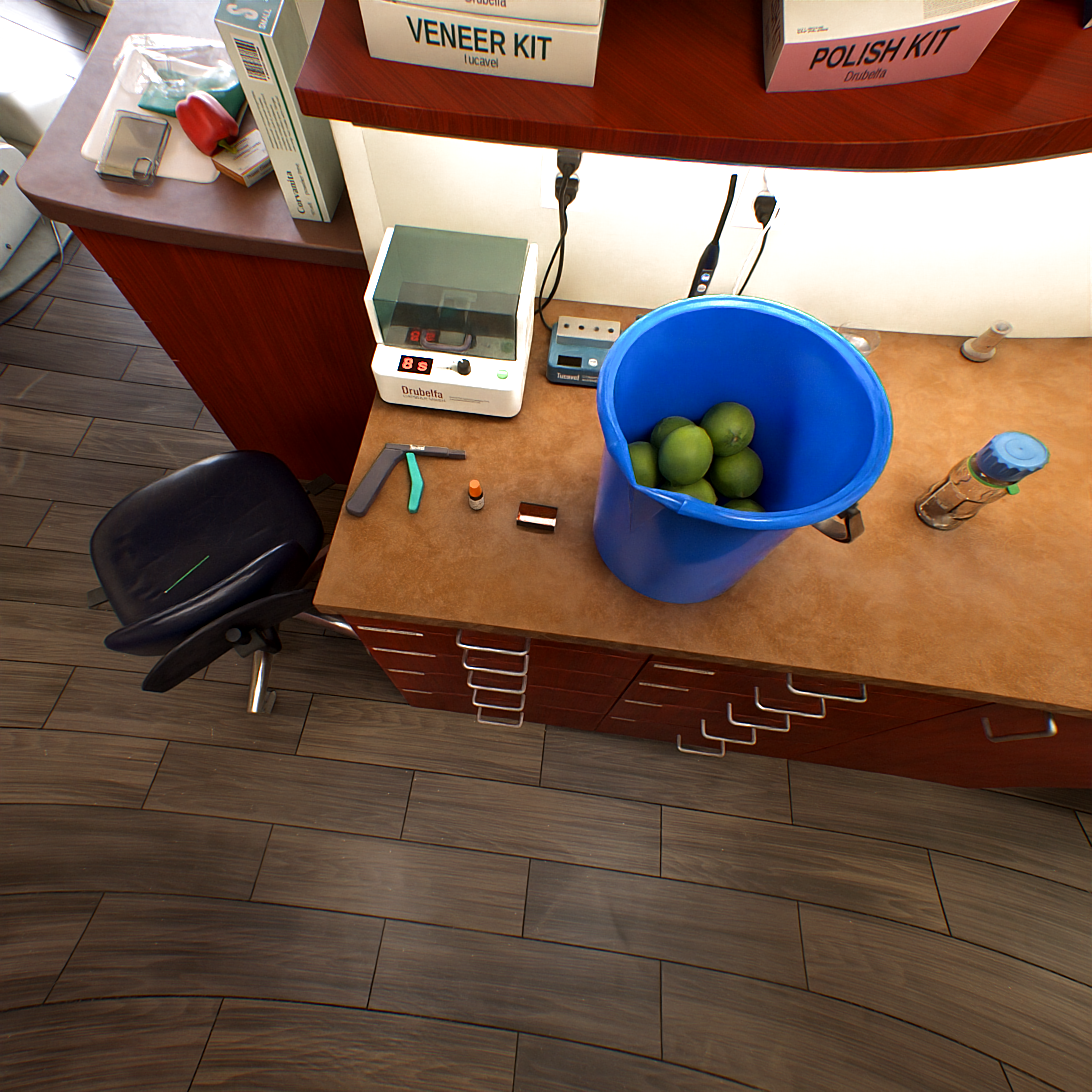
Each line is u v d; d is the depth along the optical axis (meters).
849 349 0.596
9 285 2.139
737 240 0.866
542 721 1.421
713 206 0.827
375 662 1.607
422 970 1.319
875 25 0.519
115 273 1.219
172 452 1.885
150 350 2.062
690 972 1.329
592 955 1.337
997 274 0.880
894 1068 1.292
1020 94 0.526
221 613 0.912
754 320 0.633
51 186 1.089
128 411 1.949
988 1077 1.304
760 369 0.677
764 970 1.336
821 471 0.647
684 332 0.645
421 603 0.752
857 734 1.105
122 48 1.253
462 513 0.810
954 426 0.891
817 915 1.382
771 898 1.392
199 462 1.289
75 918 1.363
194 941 1.340
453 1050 1.267
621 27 0.584
